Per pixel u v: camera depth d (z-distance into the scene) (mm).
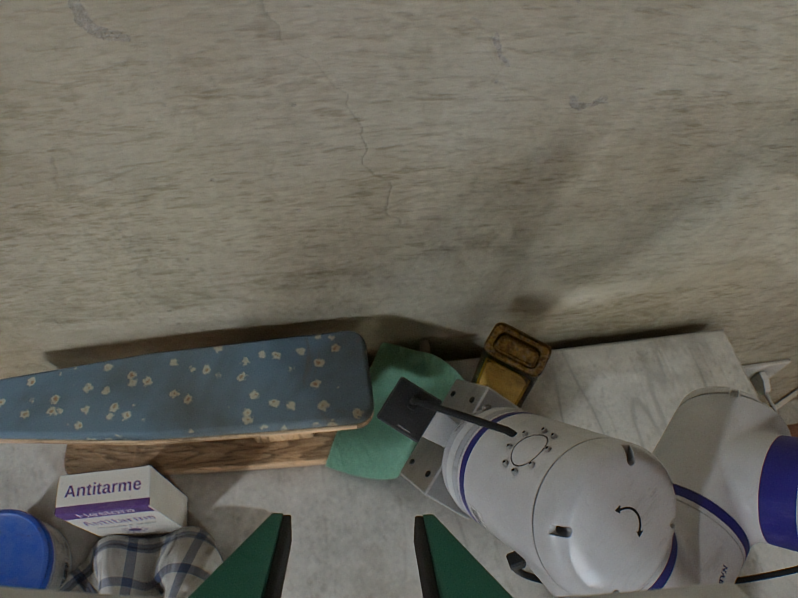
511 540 325
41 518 552
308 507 577
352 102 386
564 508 279
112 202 431
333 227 495
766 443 366
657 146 455
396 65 364
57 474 584
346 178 447
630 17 349
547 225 528
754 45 375
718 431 397
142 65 336
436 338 685
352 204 474
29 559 479
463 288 601
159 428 505
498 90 391
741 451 373
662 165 476
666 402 663
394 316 631
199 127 384
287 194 454
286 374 546
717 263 628
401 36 346
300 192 454
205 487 585
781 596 520
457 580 99
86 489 463
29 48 312
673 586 309
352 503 581
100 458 585
